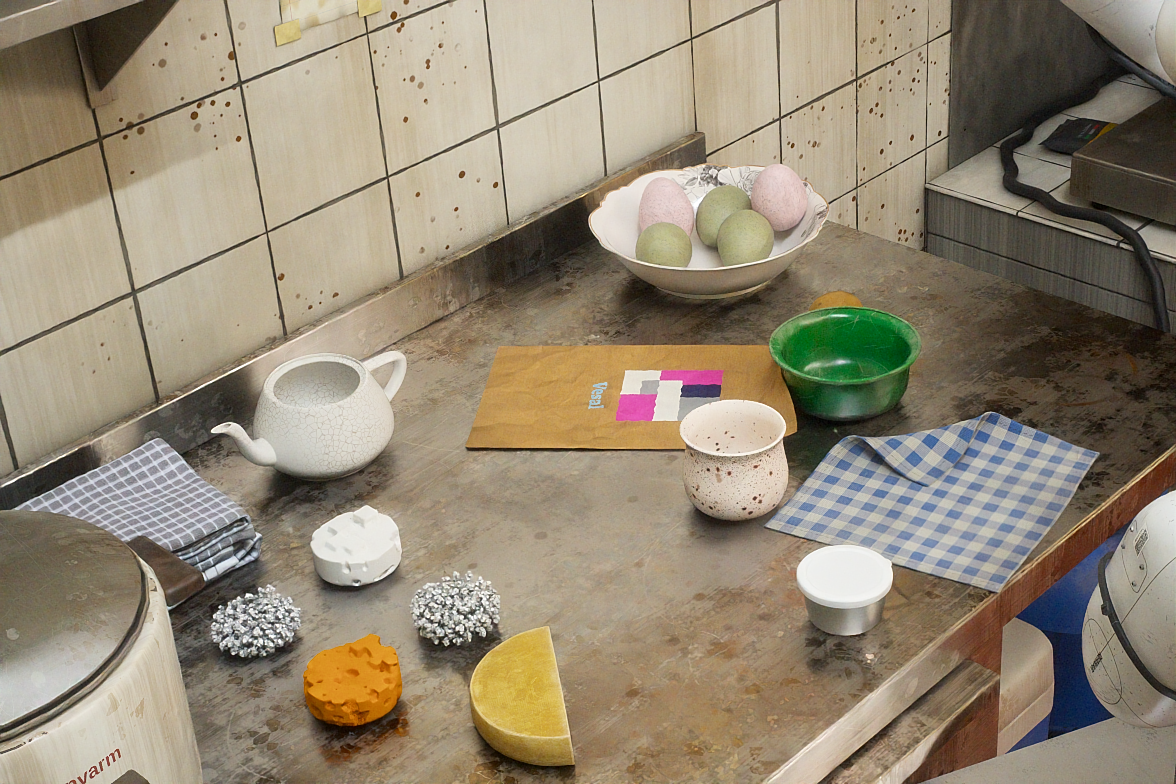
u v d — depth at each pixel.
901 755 1.461
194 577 1.359
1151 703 1.148
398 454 1.786
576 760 1.410
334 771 1.419
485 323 1.990
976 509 1.641
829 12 2.339
